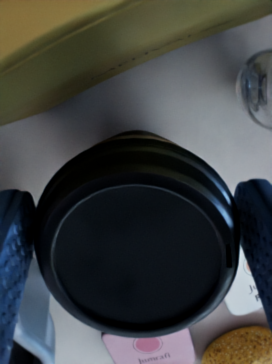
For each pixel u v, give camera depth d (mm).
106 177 80
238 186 103
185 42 145
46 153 187
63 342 235
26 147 186
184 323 94
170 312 95
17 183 193
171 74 173
